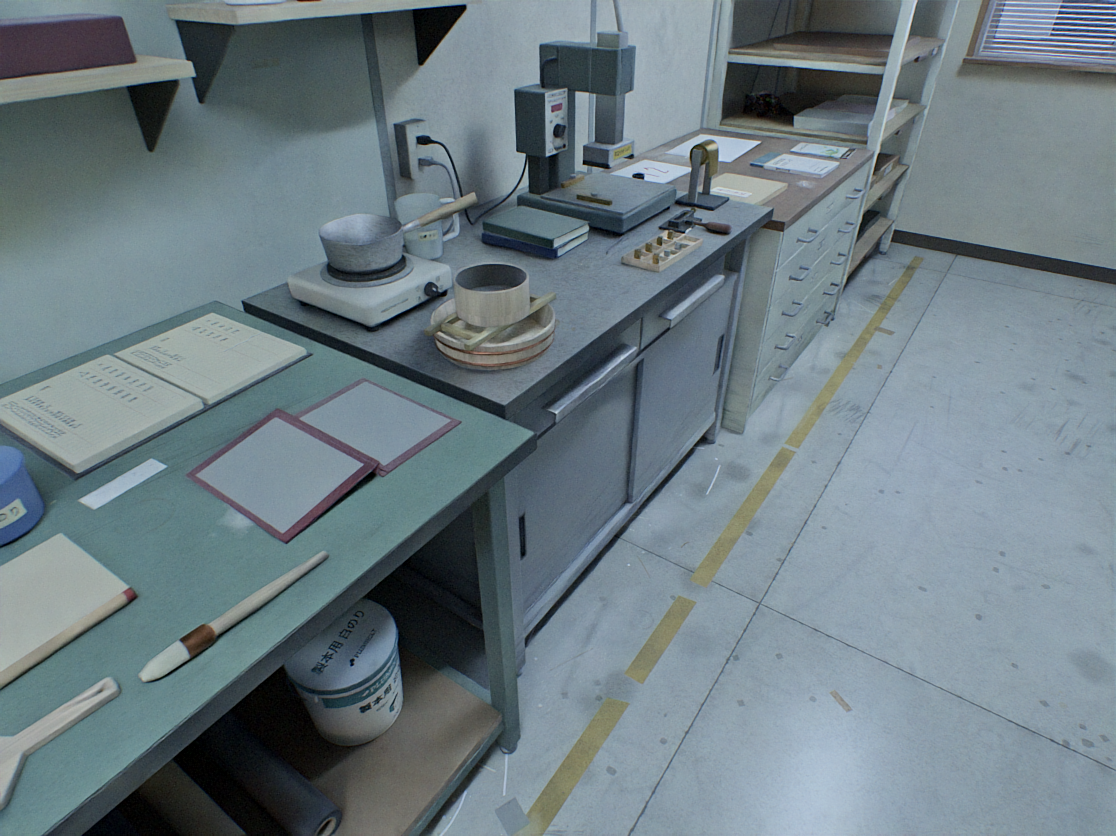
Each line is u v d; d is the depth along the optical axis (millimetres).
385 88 1534
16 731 611
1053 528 1979
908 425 2406
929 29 3333
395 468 916
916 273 3515
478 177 1883
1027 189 3411
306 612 720
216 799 1204
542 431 1289
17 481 792
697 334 1866
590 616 1726
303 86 1369
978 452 2276
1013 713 1504
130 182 1166
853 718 1496
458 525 1466
